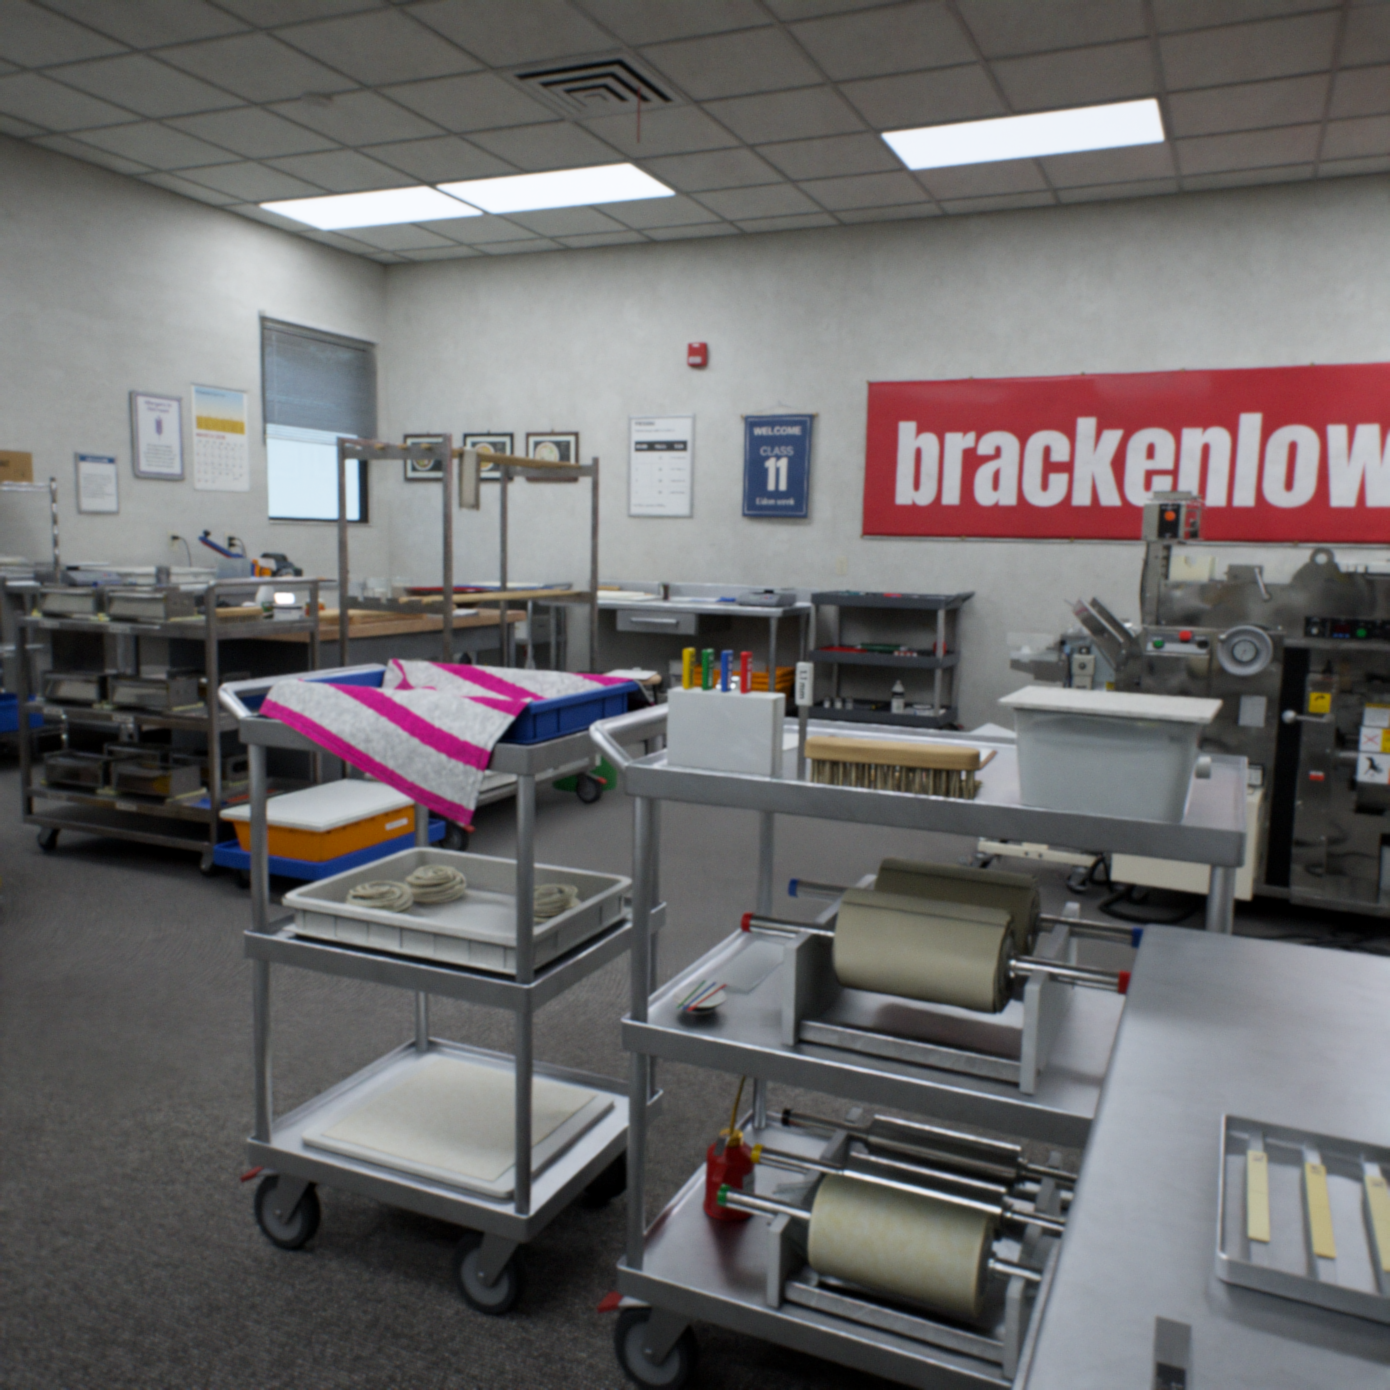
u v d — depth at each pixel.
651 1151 2.329
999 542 6.963
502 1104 2.088
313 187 6.647
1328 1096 0.826
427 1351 1.757
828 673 7.464
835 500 7.332
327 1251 1.992
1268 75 4.830
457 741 1.702
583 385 7.946
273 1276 1.925
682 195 6.607
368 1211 2.109
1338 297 6.166
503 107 5.328
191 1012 2.954
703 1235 1.737
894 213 6.880
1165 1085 0.835
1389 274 6.069
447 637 4.286
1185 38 4.490
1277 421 6.318
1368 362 6.132
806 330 7.297
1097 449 6.686
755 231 7.337
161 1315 1.830
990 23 4.379
